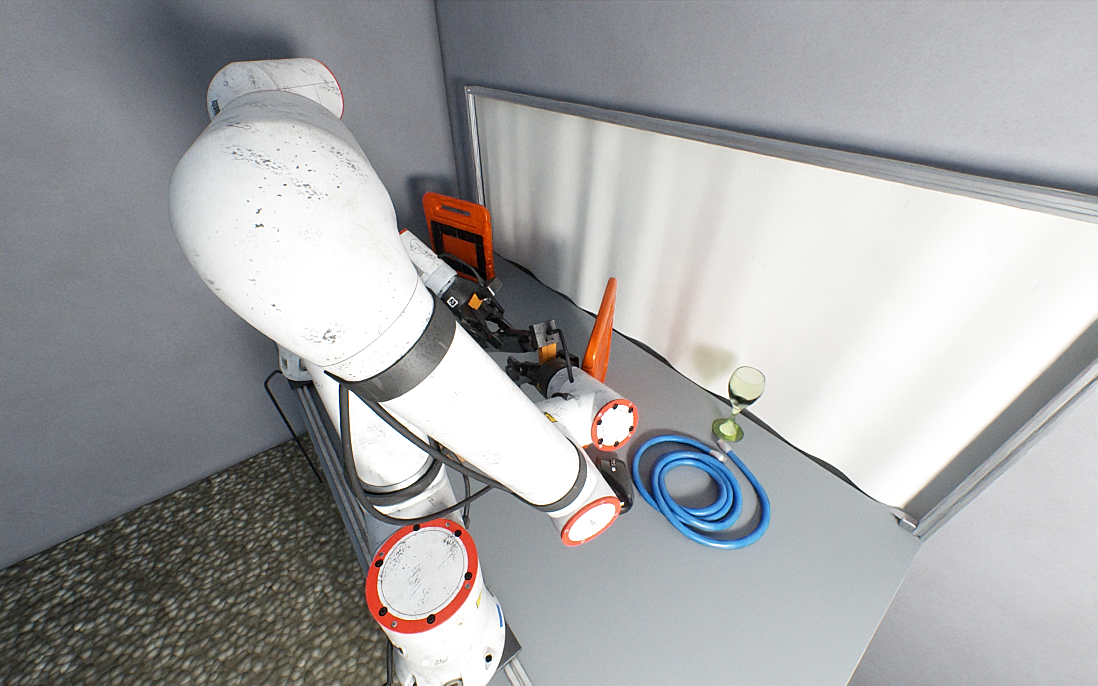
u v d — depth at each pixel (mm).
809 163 624
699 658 568
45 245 1125
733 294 841
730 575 655
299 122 228
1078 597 646
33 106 1004
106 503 1530
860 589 640
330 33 1285
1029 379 541
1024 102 506
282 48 1233
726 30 736
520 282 1413
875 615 611
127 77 1074
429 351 241
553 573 656
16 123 1000
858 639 587
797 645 581
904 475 708
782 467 818
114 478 1507
